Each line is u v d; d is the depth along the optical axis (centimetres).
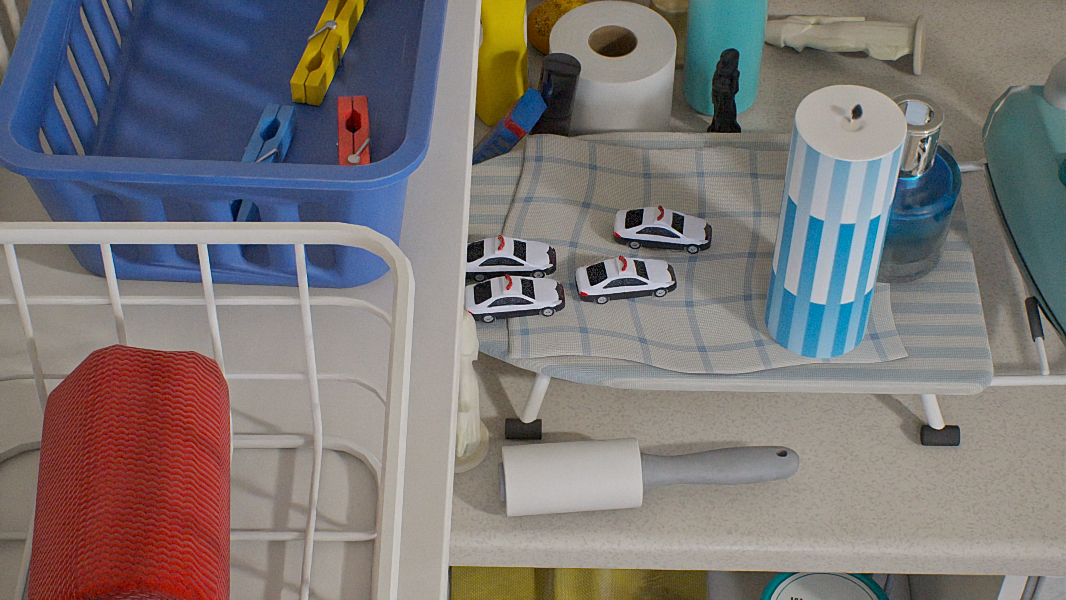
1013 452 145.6
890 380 139.9
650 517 141.7
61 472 53.2
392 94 70.8
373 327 63.5
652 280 144.2
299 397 61.6
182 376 54.9
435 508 58.6
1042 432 146.9
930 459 145.2
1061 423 147.5
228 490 54.0
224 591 51.6
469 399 138.5
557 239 149.4
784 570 142.2
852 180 127.3
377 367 62.4
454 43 73.2
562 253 148.4
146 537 50.9
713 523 141.3
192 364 55.4
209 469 53.3
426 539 57.8
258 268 63.4
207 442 53.9
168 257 63.1
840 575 171.0
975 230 161.3
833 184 127.8
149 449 52.9
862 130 127.8
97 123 68.2
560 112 159.0
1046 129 147.7
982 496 142.9
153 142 69.1
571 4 175.8
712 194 152.7
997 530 140.8
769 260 147.8
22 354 62.8
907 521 141.4
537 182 153.5
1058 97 148.7
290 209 60.4
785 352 141.5
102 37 68.4
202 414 54.4
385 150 68.8
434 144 69.4
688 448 146.0
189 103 70.5
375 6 74.2
